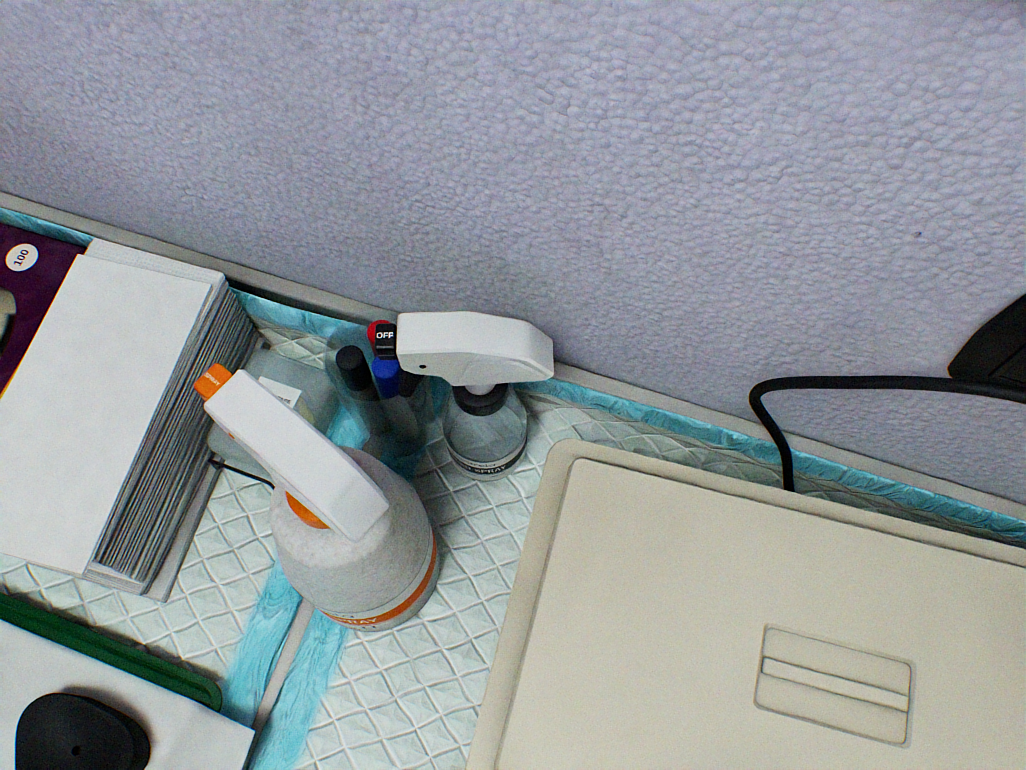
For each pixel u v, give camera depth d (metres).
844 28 0.304
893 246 0.396
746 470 0.639
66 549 0.515
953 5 0.283
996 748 0.468
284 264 0.632
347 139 0.465
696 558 0.510
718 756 0.468
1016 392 0.410
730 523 0.518
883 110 0.330
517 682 0.485
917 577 0.505
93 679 0.595
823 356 0.499
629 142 0.393
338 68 0.415
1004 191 0.346
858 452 0.593
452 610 0.614
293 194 0.537
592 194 0.436
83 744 0.563
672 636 0.493
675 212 0.427
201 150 0.526
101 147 0.566
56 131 0.567
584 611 0.499
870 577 0.505
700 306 0.495
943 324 0.435
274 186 0.536
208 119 0.493
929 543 0.527
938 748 0.469
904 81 0.316
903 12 0.291
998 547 0.526
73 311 0.578
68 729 0.565
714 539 0.515
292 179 0.521
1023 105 0.308
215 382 0.401
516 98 0.392
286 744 0.580
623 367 0.597
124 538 0.553
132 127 0.530
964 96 0.313
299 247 0.599
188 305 0.580
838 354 0.492
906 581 0.504
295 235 0.585
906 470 0.582
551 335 0.590
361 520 0.403
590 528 0.518
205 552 0.632
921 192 0.361
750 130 0.362
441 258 0.546
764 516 0.520
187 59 0.449
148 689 0.592
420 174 0.471
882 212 0.379
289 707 0.590
